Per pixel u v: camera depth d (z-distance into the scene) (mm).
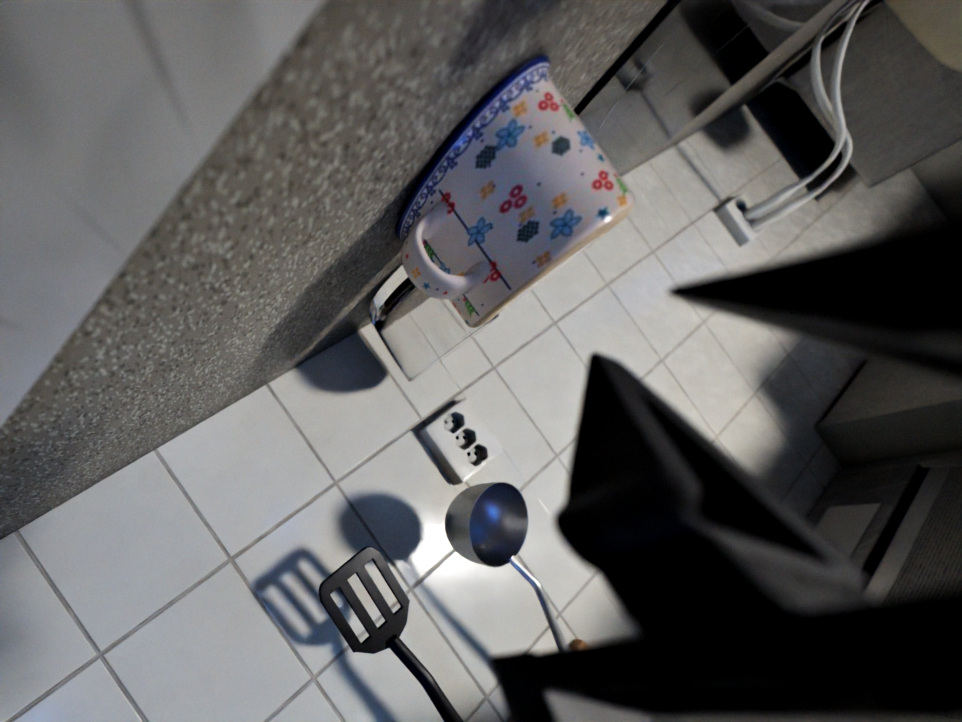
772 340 519
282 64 89
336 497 327
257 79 79
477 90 144
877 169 558
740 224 530
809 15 343
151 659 272
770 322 70
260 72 78
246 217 128
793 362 521
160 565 284
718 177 561
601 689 71
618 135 306
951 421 422
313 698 293
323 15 85
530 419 394
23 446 171
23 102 59
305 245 167
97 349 142
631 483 68
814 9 335
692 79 294
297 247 165
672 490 64
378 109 121
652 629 63
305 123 108
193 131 80
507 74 147
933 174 711
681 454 82
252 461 316
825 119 568
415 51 110
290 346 280
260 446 320
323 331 298
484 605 342
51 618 262
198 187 105
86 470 248
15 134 62
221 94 77
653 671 62
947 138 509
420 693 314
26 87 58
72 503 278
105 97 65
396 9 94
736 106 586
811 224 599
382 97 118
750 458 464
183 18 62
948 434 428
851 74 536
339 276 221
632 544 66
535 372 407
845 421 481
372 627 272
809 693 53
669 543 62
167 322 154
